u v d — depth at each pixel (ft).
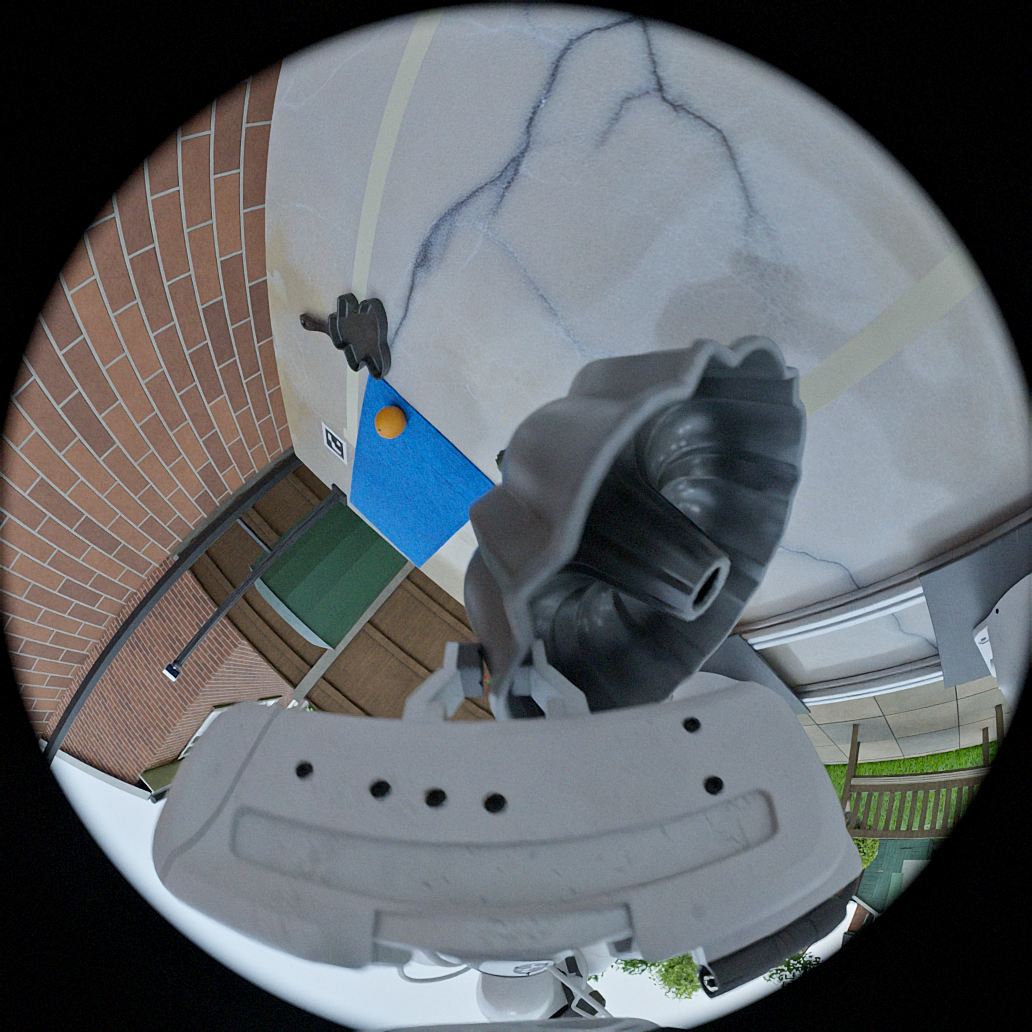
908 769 4.538
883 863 8.434
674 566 0.544
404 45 0.311
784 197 0.387
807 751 0.215
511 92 0.433
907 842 7.939
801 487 0.862
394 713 8.377
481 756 0.260
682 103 0.324
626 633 0.923
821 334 0.561
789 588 1.128
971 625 0.507
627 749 0.261
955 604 0.542
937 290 0.270
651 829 0.193
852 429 0.650
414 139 0.620
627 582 0.616
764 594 1.227
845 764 6.468
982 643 0.464
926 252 0.235
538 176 0.627
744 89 0.222
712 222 0.531
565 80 0.369
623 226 0.649
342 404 1.952
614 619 0.939
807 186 0.333
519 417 1.323
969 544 0.492
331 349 1.616
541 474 0.372
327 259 1.152
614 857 0.176
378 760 0.247
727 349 0.306
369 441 2.056
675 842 0.179
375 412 1.795
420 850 0.181
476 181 0.696
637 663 0.868
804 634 1.101
